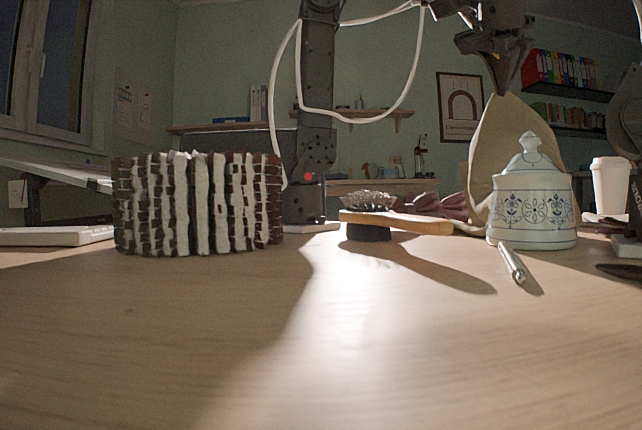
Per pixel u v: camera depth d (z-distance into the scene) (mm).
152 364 101
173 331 130
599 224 405
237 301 173
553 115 2784
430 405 77
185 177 298
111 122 1949
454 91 3010
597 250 255
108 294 179
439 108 3015
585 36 2989
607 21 2774
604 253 239
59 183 1039
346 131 3046
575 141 3069
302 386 91
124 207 319
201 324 140
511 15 314
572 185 3100
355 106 2897
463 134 3038
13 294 165
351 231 399
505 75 371
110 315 145
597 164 568
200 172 301
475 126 3034
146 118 2444
